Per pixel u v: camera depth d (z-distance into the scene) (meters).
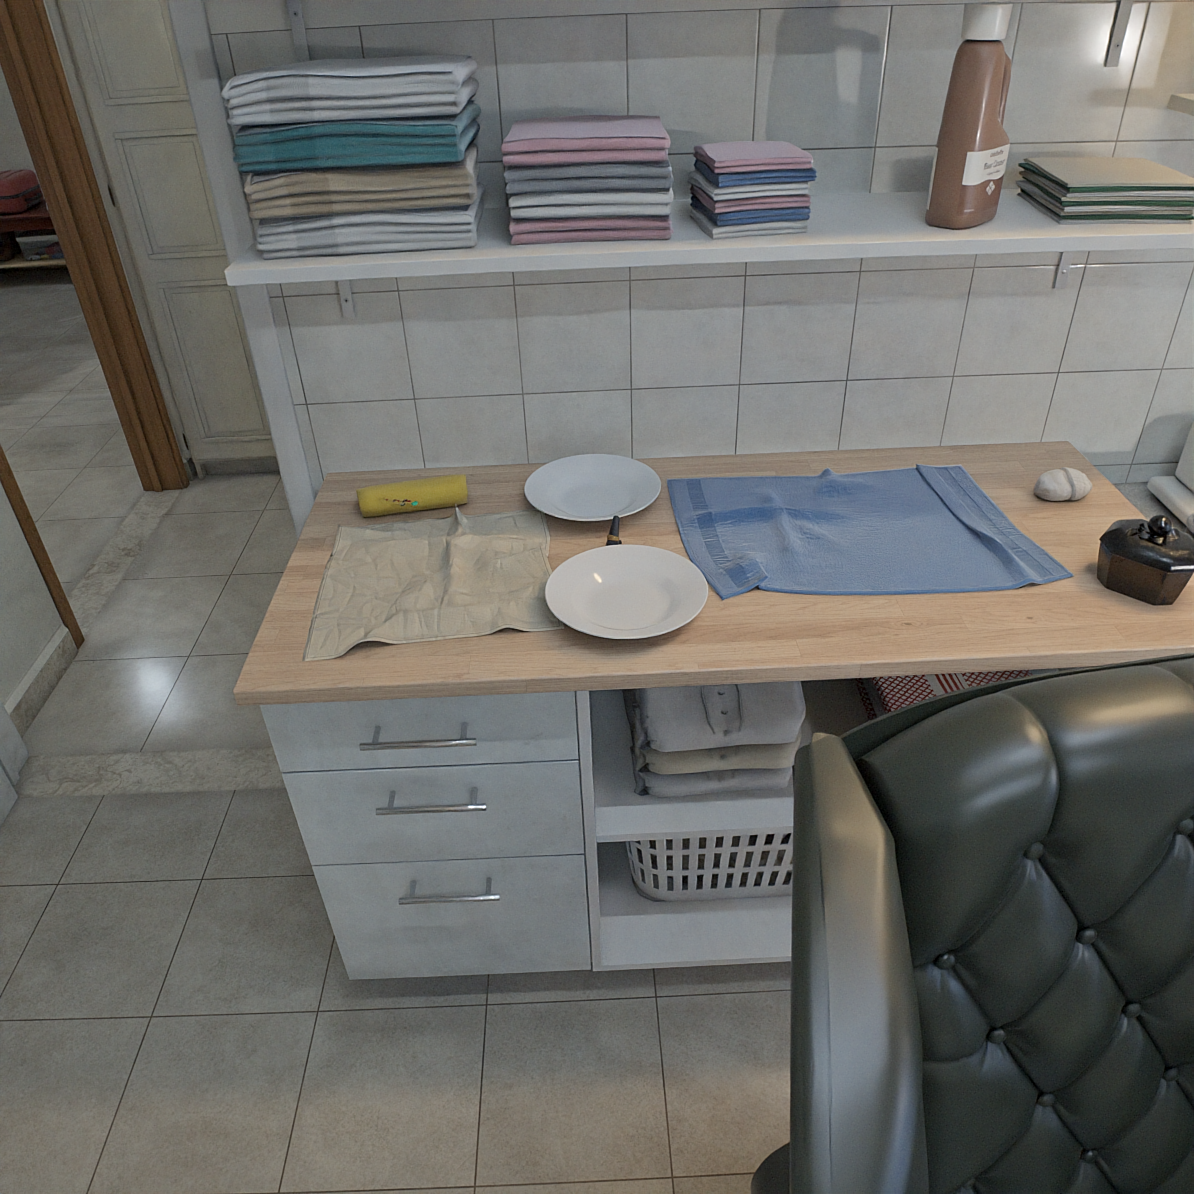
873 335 1.668
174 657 2.726
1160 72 1.430
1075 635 1.302
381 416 1.729
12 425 4.163
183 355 3.336
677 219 1.414
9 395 4.462
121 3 2.703
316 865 1.545
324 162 1.233
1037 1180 0.902
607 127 1.284
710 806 1.579
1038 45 1.406
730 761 1.538
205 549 3.219
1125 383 1.734
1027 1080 0.855
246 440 3.532
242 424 3.495
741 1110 1.615
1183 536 1.336
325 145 1.226
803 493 1.650
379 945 1.673
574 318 1.634
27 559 2.550
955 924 0.734
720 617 1.366
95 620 2.893
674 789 1.568
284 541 3.244
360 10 1.355
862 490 1.646
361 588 1.458
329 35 1.372
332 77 1.187
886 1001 0.612
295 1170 1.555
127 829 2.189
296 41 1.369
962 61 1.212
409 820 1.484
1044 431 1.788
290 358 1.659
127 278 3.194
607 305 1.623
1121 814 0.705
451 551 1.489
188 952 1.910
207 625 2.852
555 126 1.312
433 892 1.590
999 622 1.333
